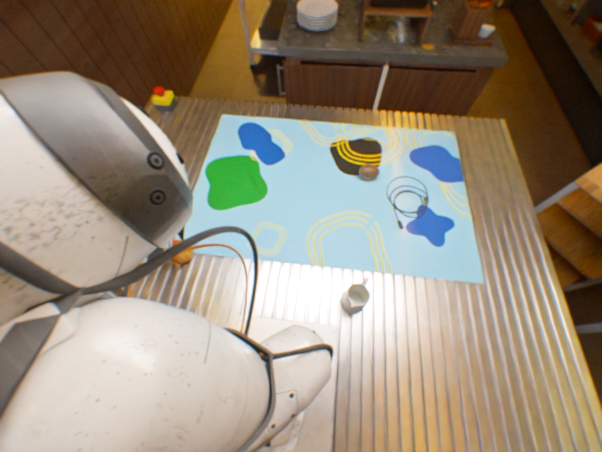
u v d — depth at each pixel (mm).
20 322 104
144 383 107
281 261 809
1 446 90
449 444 604
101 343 109
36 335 103
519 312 737
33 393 96
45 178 99
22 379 98
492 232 851
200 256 819
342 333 714
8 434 91
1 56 1042
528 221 869
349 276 787
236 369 172
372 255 816
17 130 97
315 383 326
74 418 94
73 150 102
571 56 2310
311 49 1194
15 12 1075
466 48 1183
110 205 112
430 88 1305
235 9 3191
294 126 1076
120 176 112
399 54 1176
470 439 608
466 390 652
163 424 110
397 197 914
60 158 99
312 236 847
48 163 99
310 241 839
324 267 800
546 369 672
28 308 108
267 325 710
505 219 873
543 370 671
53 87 105
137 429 102
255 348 278
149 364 111
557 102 2393
